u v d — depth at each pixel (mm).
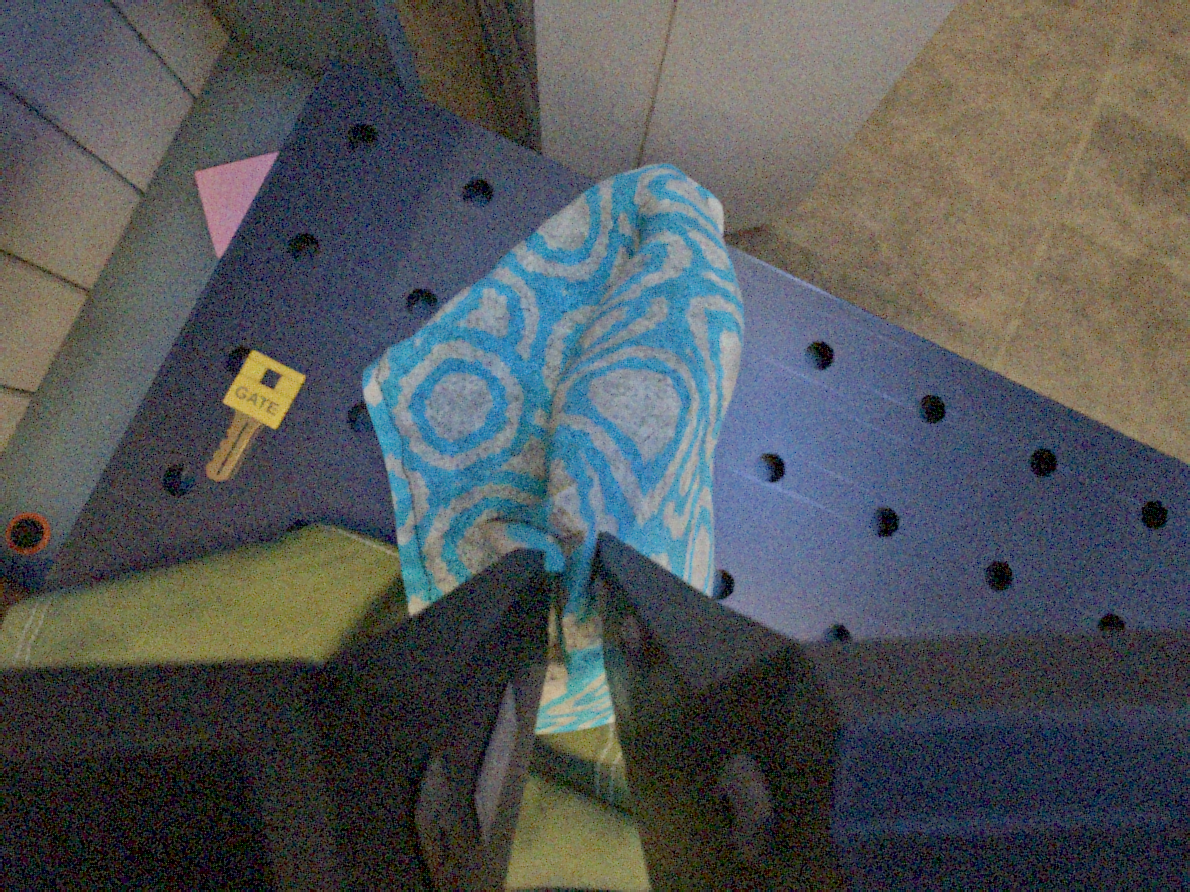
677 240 206
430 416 250
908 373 272
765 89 596
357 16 454
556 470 107
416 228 265
